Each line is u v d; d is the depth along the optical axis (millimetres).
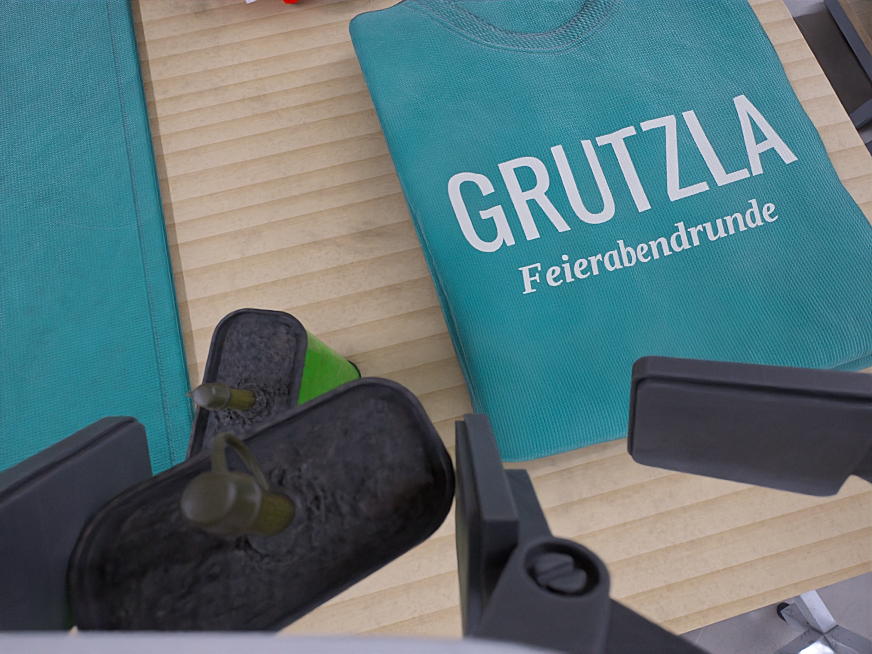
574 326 259
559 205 276
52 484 74
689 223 274
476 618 64
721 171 279
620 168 286
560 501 268
